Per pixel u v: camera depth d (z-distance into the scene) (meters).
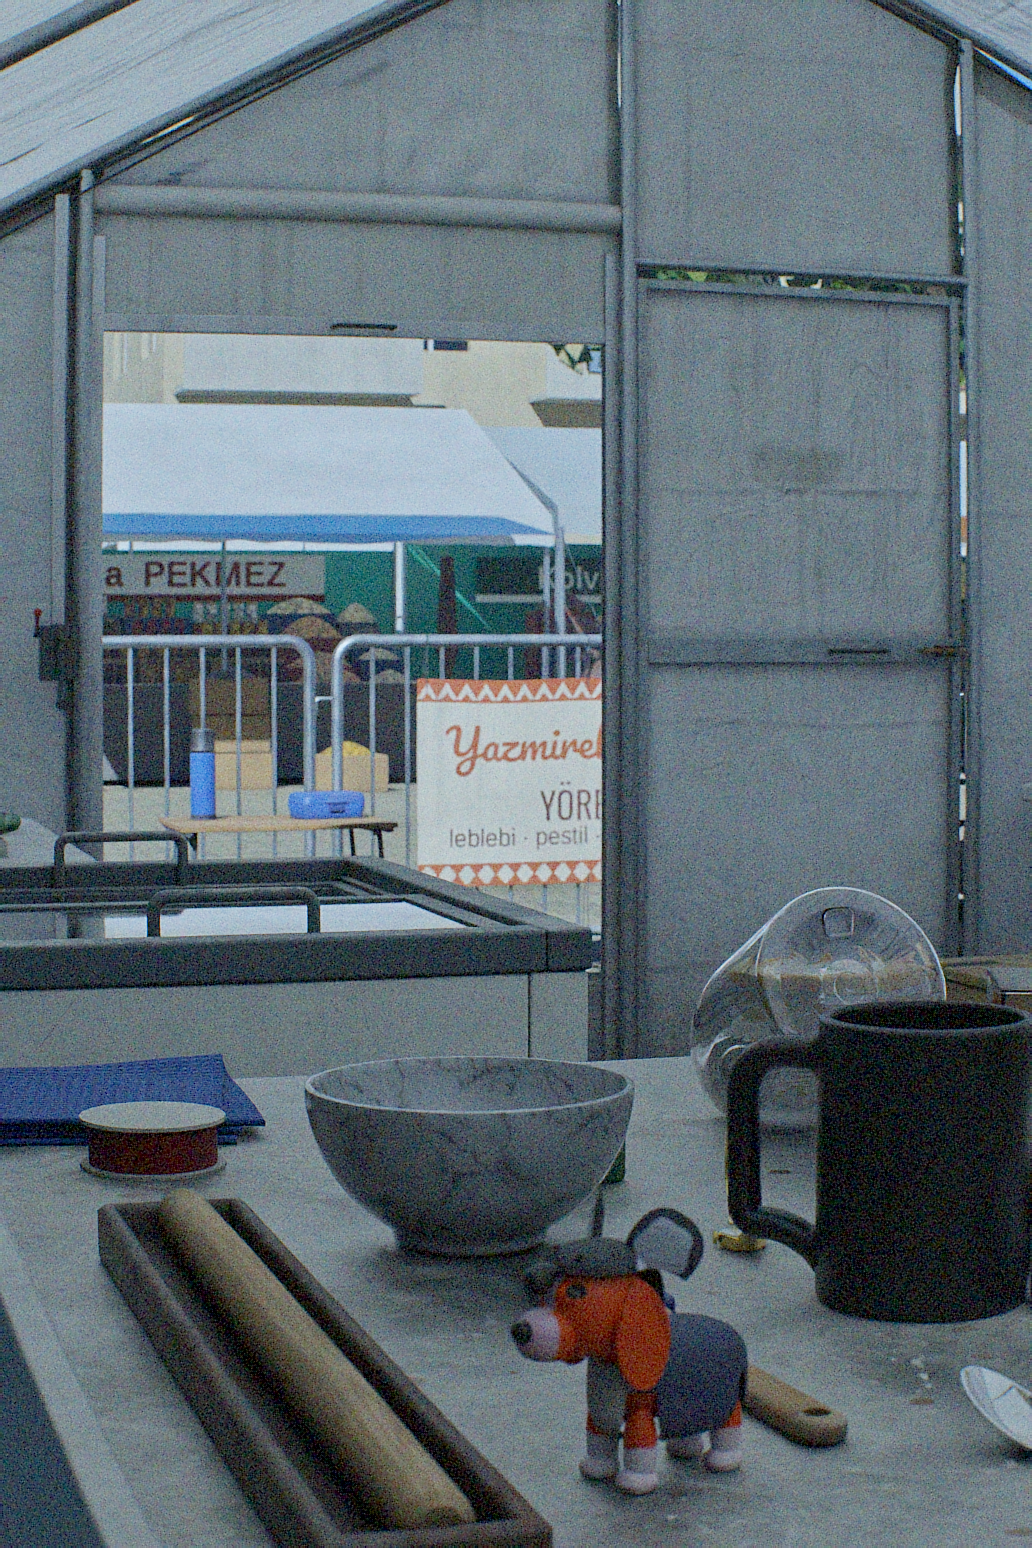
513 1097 1.073
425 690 8.183
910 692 6.289
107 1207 0.973
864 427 6.221
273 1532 0.660
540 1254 0.996
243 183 5.734
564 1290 0.695
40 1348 0.600
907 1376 0.819
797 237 6.164
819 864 6.232
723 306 6.097
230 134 5.716
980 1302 0.885
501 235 5.914
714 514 6.113
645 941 6.077
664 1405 0.705
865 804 6.265
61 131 4.616
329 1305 0.832
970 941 6.305
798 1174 1.145
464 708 8.226
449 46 5.888
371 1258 0.988
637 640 6.042
